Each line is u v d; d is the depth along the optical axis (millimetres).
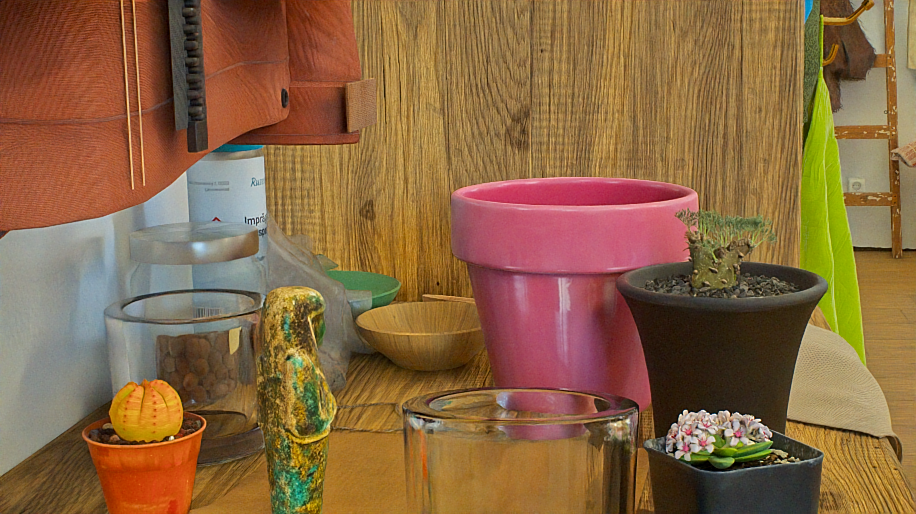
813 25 1157
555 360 753
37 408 758
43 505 657
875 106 5690
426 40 1090
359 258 1130
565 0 1067
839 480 665
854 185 5737
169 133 438
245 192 875
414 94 1099
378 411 801
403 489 664
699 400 662
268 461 526
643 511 630
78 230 810
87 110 384
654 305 653
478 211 748
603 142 1082
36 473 705
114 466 596
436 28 1087
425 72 1094
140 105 410
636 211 725
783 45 1048
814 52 1156
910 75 5647
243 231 809
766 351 652
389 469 693
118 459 594
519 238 731
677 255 747
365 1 1092
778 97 1055
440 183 1108
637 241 728
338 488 668
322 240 1132
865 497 641
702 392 660
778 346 654
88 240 824
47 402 770
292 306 518
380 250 1126
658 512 546
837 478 668
